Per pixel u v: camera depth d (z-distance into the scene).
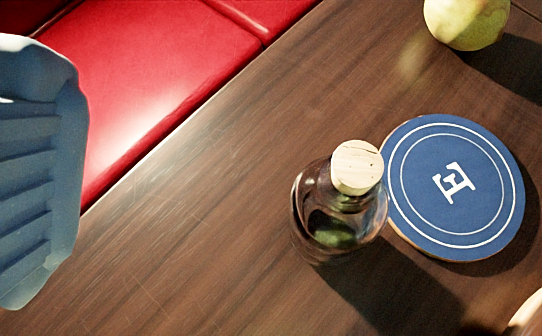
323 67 0.231
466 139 0.198
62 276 0.184
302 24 0.247
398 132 0.203
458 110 0.212
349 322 0.168
